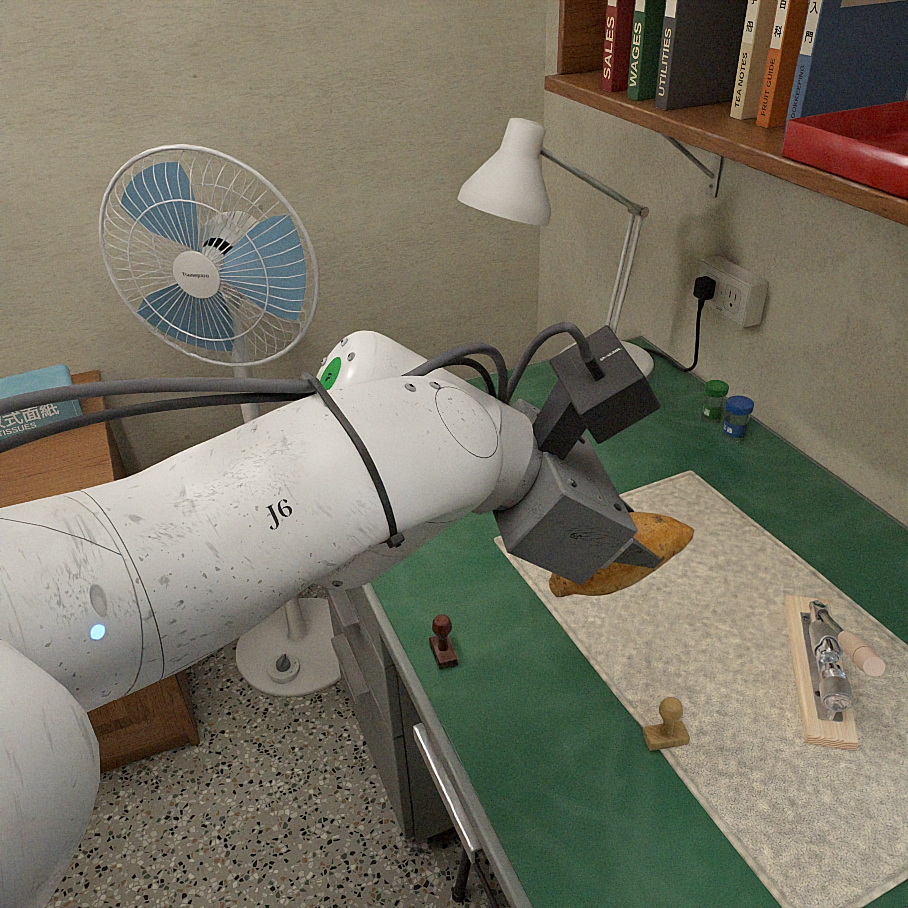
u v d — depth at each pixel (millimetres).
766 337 1251
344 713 1760
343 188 1608
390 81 1536
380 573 461
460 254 1788
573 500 514
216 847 1525
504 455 512
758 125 924
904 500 1087
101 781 1646
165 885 1470
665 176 1376
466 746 831
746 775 789
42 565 278
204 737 1723
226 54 1404
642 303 1536
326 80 1490
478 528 1108
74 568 284
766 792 774
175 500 326
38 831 212
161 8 1331
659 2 983
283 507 330
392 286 1764
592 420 506
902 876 706
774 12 889
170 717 1610
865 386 1098
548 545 534
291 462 336
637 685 881
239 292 1302
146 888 1467
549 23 1584
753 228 1217
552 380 1423
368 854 1504
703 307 1372
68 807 220
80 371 1593
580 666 909
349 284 1721
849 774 786
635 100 1045
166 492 329
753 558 1036
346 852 1508
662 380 1411
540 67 1637
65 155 1388
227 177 1511
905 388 1040
